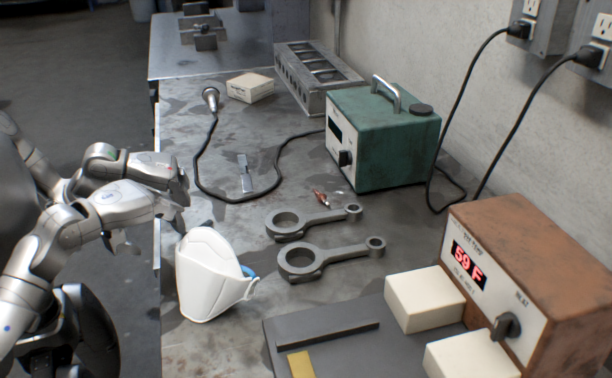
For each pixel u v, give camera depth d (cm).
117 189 64.3
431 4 108.3
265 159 109.6
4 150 69.3
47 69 461.2
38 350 81.5
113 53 499.9
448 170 102.9
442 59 107.7
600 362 53.5
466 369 52.5
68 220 56.2
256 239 83.9
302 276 73.2
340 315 65.7
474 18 93.2
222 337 65.4
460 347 55.2
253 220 88.9
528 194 86.0
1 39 582.4
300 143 116.3
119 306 186.6
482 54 92.7
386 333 62.8
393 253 79.6
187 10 241.5
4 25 655.0
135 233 227.4
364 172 91.6
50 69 460.7
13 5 728.9
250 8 269.1
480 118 97.0
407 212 89.8
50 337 80.8
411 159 92.9
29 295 53.0
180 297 68.9
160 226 88.2
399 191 96.2
